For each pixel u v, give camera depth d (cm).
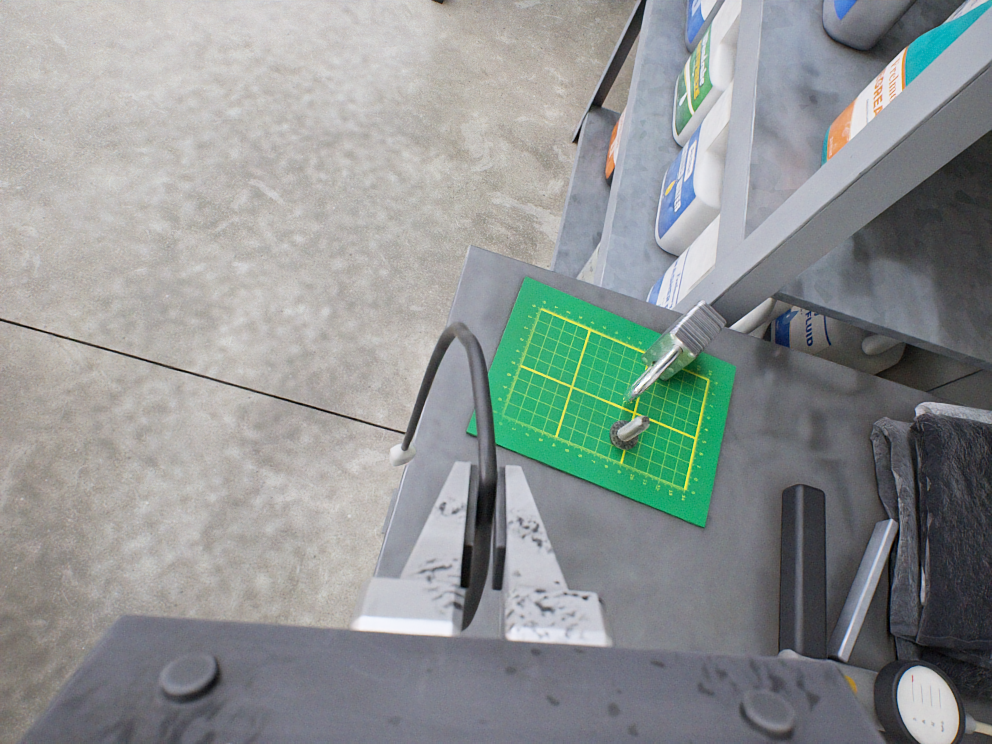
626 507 45.1
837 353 86.9
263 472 126.3
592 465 45.3
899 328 54.1
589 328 49.2
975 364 55.9
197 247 139.5
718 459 48.1
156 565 116.4
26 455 117.9
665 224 98.7
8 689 105.3
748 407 50.3
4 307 126.1
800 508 45.7
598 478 45.1
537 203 164.4
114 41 153.0
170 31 157.5
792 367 52.6
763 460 48.9
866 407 52.9
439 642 8.5
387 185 156.1
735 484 47.7
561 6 192.1
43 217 134.2
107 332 128.9
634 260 100.2
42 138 140.3
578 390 47.2
